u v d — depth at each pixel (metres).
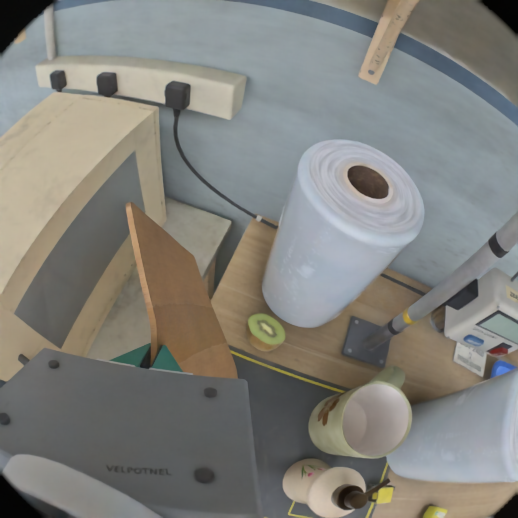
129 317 0.492
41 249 0.258
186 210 0.623
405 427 0.315
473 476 0.218
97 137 0.324
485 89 0.259
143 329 0.487
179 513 0.059
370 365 0.473
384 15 0.227
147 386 0.121
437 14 0.210
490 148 0.321
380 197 0.334
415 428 0.349
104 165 0.317
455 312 0.317
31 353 0.276
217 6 0.290
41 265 0.265
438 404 0.344
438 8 0.202
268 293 0.472
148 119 0.363
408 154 0.395
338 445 0.314
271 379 0.435
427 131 0.352
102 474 0.065
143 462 0.076
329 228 0.286
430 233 0.495
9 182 0.268
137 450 0.081
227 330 0.464
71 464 0.064
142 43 0.359
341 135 0.414
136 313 0.498
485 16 0.175
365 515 0.334
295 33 0.304
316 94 0.373
